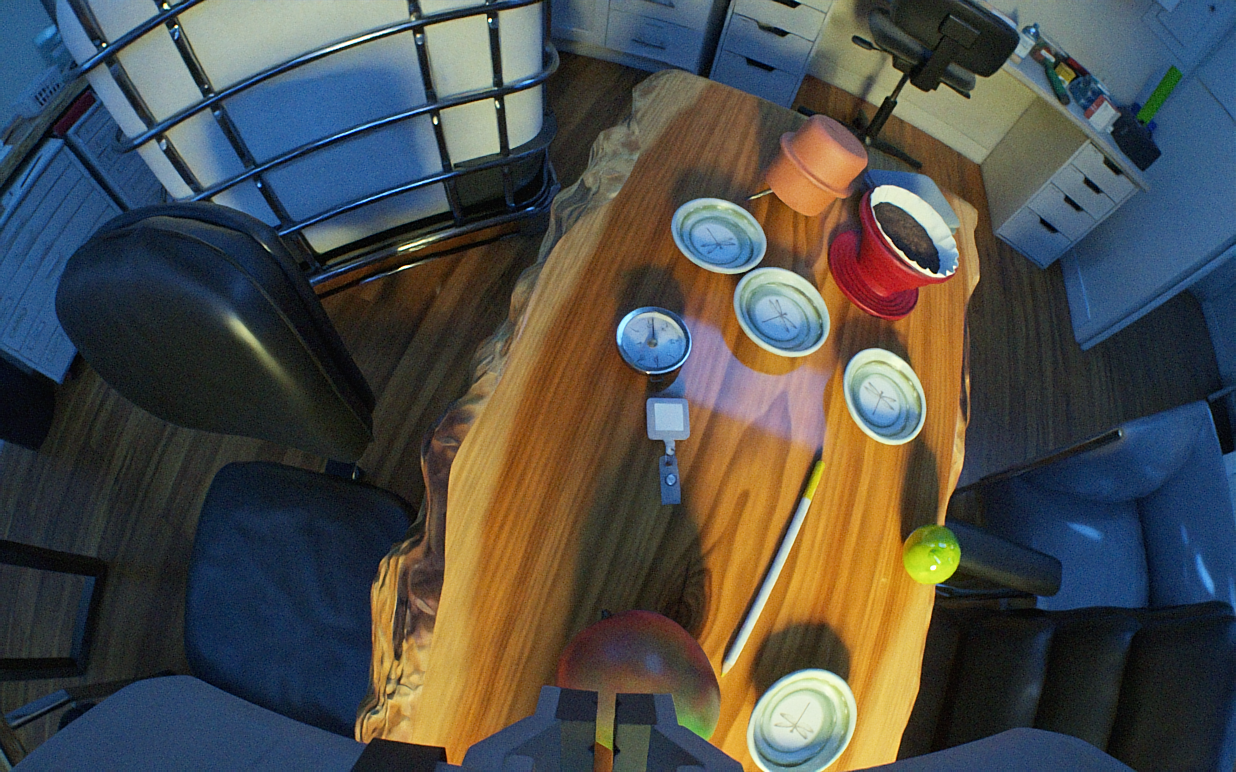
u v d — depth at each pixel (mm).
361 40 596
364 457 1098
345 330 1198
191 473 1002
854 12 1508
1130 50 887
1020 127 1531
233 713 58
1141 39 806
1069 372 1517
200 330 283
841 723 323
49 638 695
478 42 736
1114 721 313
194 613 532
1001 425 1367
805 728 325
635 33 1494
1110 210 1233
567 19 1502
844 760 325
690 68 1580
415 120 854
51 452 897
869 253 443
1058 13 987
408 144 906
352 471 759
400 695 311
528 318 421
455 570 346
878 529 396
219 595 552
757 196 492
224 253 265
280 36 521
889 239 394
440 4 622
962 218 561
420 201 1086
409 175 991
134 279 248
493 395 394
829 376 439
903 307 476
